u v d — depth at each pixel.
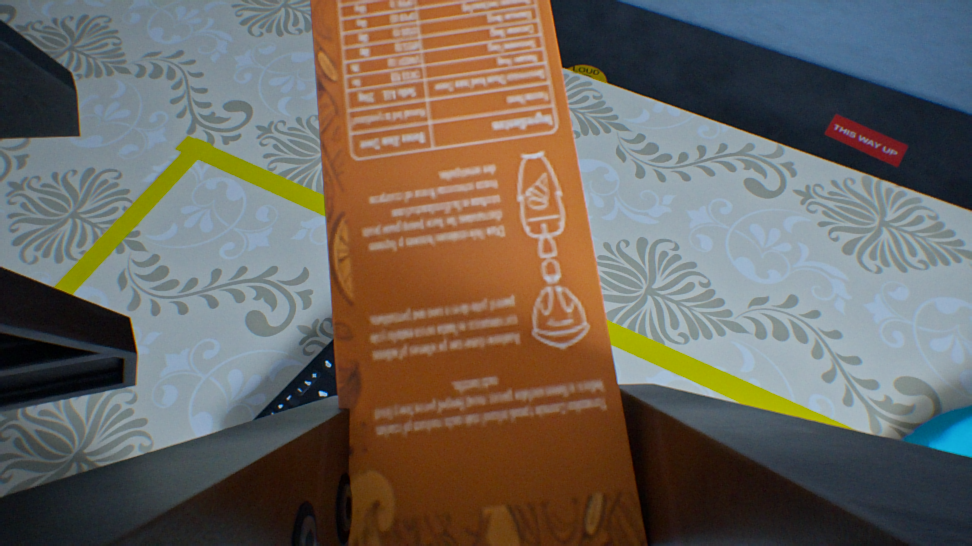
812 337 0.529
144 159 0.621
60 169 0.615
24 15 0.724
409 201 0.100
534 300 0.095
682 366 0.516
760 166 0.618
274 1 0.736
